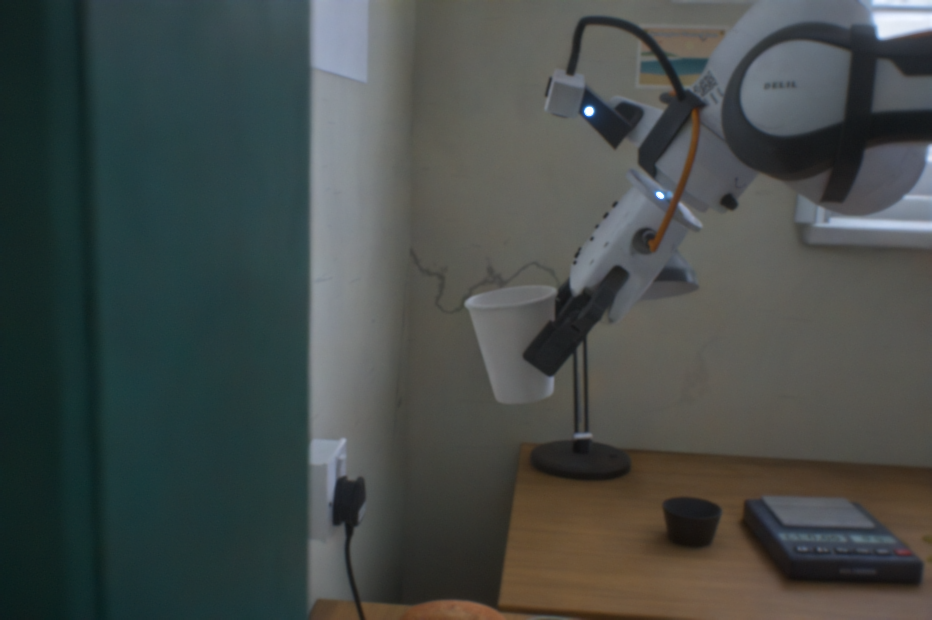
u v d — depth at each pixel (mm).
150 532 140
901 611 1161
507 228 1716
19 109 109
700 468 1658
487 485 1797
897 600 1190
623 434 1755
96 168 118
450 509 1812
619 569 1252
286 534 214
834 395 1706
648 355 1728
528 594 1174
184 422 151
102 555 126
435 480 1805
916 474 1663
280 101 194
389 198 1505
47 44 110
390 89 1468
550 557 1281
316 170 1049
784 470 1662
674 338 1718
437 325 1757
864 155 618
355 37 1193
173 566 149
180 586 153
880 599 1191
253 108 177
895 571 1231
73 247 117
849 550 1246
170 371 145
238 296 174
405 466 1807
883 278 1666
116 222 125
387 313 1537
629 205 778
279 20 190
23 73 109
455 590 1837
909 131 580
